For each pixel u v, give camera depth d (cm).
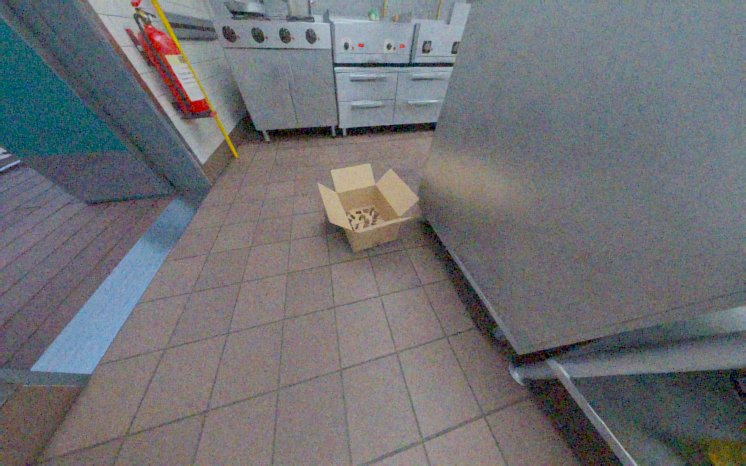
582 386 42.1
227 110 166.5
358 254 90.1
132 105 88.5
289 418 50.5
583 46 29.9
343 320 68.6
